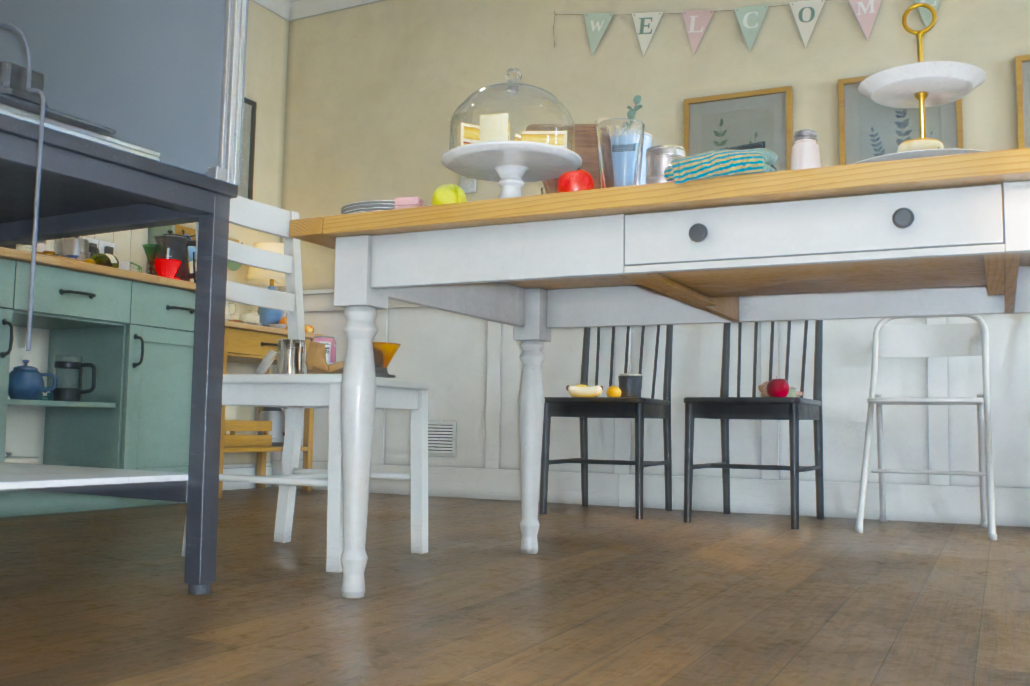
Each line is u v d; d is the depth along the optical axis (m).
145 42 2.185
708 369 4.116
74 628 1.575
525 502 2.637
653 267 1.680
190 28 2.119
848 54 3.959
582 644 1.539
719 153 1.582
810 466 3.613
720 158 1.575
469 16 4.793
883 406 3.792
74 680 1.262
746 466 3.692
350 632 1.597
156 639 1.513
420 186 4.842
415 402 2.605
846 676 1.355
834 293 2.344
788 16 4.083
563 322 2.658
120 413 3.688
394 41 4.985
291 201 5.204
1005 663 1.434
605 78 4.438
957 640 1.593
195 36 2.109
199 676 1.300
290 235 1.978
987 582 2.212
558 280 2.515
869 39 3.926
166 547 2.607
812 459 3.897
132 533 2.907
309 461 4.835
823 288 1.940
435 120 4.834
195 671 1.325
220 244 1.978
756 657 1.465
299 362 2.517
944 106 3.769
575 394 3.868
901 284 1.868
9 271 3.255
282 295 2.761
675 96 4.281
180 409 3.943
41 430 3.859
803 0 4.059
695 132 4.216
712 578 2.237
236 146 2.010
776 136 4.056
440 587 2.057
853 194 1.541
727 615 1.794
